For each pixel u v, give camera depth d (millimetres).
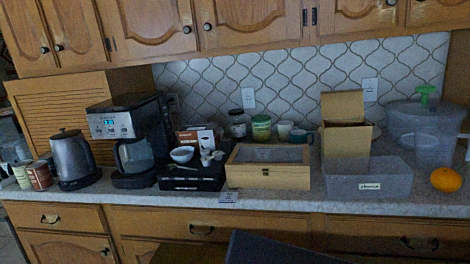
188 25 1040
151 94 1062
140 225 1063
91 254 1205
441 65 1167
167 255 832
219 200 898
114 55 1180
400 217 816
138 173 1051
